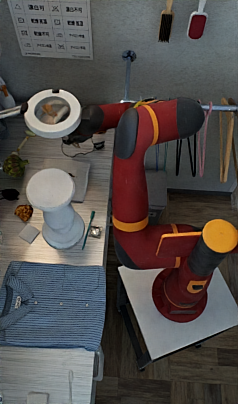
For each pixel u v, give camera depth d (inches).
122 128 34.83
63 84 65.54
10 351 48.76
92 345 48.04
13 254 54.98
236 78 61.84
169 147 80.43
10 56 60.70
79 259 54.75
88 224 57.43
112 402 75.63
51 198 44.22
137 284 54.94
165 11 50.08
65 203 43.97
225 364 79.31
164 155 83.31
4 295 51.99
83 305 51.05
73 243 55.05
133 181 36.73
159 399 76.01
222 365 79.20
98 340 48.59
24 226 57.12
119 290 64.84
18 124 66.46
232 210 96.62
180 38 55.52
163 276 54.72
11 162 58.31
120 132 35.12
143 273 55.74
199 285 42.61
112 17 53.09
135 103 46.92
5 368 47.80
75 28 55.01
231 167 86.09
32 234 56.05
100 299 51.05
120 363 79.06
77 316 50.02
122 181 37.10
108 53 58.83
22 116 67.33
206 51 57.34
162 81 63.40
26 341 48.35
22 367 47.88
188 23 53.19
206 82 63.02
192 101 36.33
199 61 59.14
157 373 78.27
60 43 57.61
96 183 60.96
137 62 60.07
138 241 41.26
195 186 95.11
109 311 84.02
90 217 57.30
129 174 36.32
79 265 54.32
